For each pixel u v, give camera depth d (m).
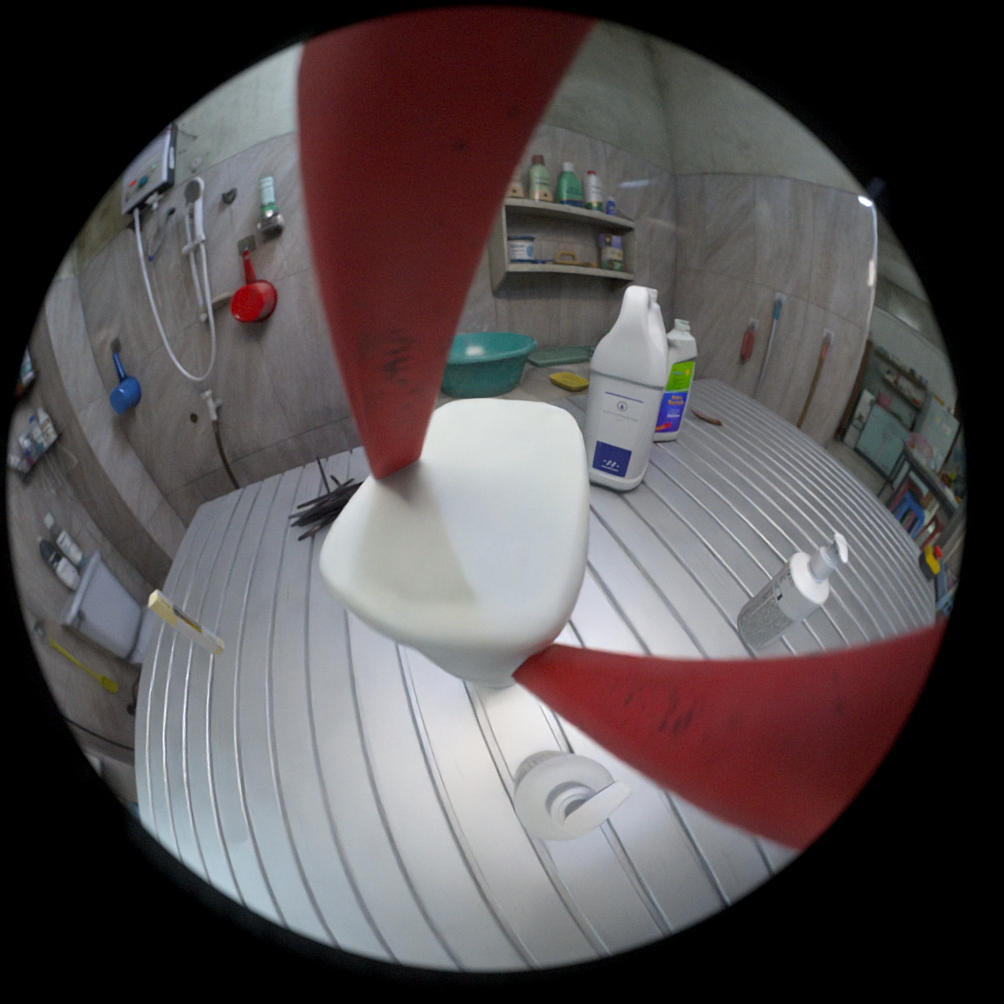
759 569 0.282
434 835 0.118
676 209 0.824
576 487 0.071
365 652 0.264
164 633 0.231
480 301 0.954
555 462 0.080
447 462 0.085
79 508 0.331
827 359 0.514
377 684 0.237
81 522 0.335
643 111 0.387
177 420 0.681
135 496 0.587
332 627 0.286
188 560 0.357
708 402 0.681
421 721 0.217
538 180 0.610
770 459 0.457
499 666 0.075
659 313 0.325
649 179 0.696
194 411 0.710
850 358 0.398
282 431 0.949
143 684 0.147
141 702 0.122
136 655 0.399
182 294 0.446
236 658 0.235
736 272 0.758
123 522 0.538
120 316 0.297
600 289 1.062
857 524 0.261
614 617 0.276
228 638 0.255
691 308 1.121
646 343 0.272
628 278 0.916
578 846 0.100
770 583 0.195
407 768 0.171
